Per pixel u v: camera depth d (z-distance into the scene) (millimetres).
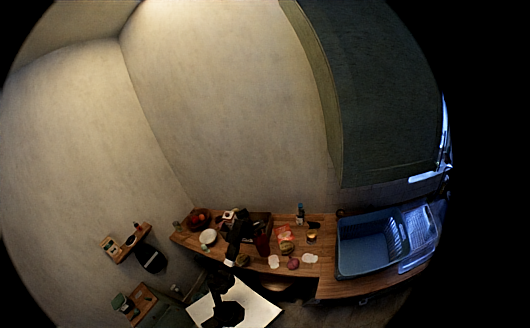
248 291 631
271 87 581
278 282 678
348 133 267
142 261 862
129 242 798
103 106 784
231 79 647
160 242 1103
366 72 154
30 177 239
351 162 295
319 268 474
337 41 155
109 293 512
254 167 879
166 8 471
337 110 275
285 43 422
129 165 985
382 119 181
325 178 667
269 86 583
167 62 736
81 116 628
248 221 586
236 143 849
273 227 899
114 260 647
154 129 1158
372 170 258
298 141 656
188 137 1010
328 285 354
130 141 1004
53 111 400
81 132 640
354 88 203
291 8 199
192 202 1503
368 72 150
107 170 821
